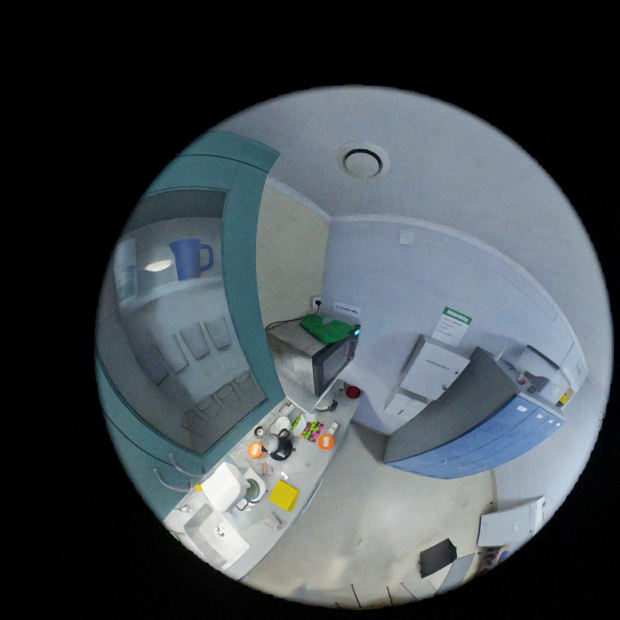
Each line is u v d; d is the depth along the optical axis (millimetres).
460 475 606
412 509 569
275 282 482
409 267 551
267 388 320
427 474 822
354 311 827
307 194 289
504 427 244
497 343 458
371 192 270
